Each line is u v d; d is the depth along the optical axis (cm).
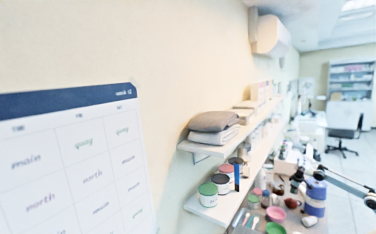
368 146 409.9
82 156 44.4
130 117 55.5
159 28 63.3
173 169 74.6
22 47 34.2
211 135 70.4
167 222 73.5
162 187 69.7
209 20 91.5
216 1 96.4
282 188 161.6
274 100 161.4
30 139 36.0
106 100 48.8
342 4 210.3
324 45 501.5
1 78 32.2
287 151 190.9
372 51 478.8
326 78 552.4
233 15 116.3
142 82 58.6
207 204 76.8
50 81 38.2
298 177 117.9
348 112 504.2
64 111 40.7
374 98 497.7
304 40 334.3
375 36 436.8
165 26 65.7
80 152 44.0
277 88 267.5
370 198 91.2
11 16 32.7
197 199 84.3
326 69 547.4
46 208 38.9
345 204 247.0
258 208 140.6
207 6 89.1
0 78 32.1
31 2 34.9
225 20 106.9
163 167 69.5
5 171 33.2
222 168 95.6
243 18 131.8
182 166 79.7
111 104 50.0
